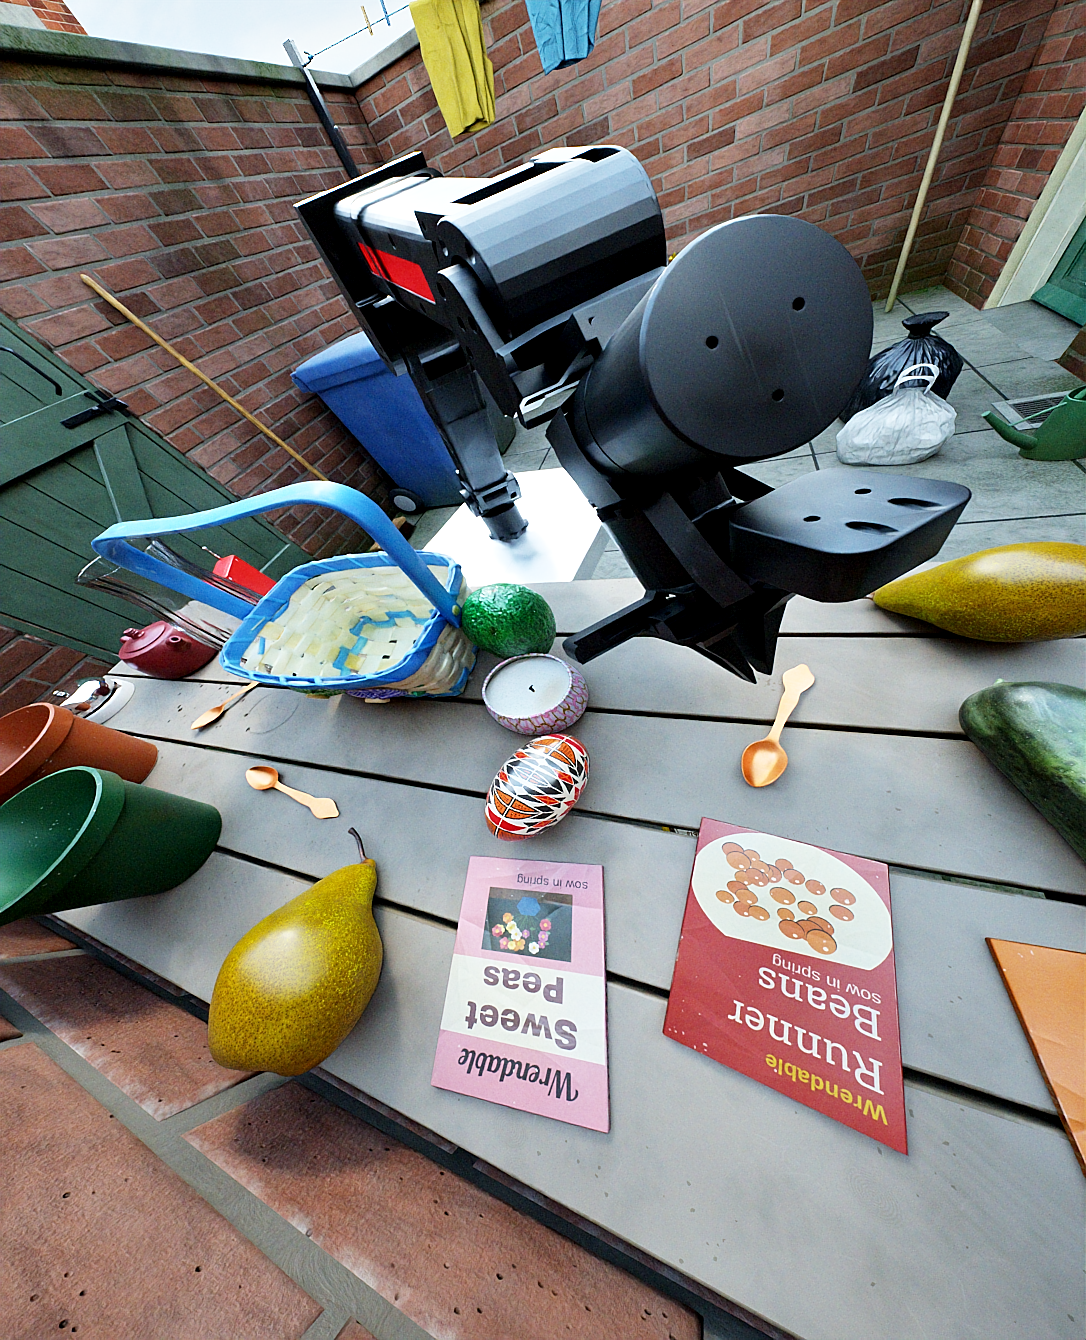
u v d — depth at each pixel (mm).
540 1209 178
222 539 1521
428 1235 156
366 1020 223
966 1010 166
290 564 1748
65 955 307
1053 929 173
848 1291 135
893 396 1271
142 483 1304
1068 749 178
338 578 384
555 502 696
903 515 109
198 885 310
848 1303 134
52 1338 111
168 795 321
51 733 344
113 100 1229
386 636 439
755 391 101
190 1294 125
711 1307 153
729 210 2181
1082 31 1437
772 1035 174
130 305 1270
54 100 1118
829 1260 139
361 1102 219
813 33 1685
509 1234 163
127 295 1264
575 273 132
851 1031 169
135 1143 170
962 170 1926
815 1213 146
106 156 1218
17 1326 112
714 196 2144
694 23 1712
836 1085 161
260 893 291
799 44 1713
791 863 211
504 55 1869
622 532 186
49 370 1118
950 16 1601
